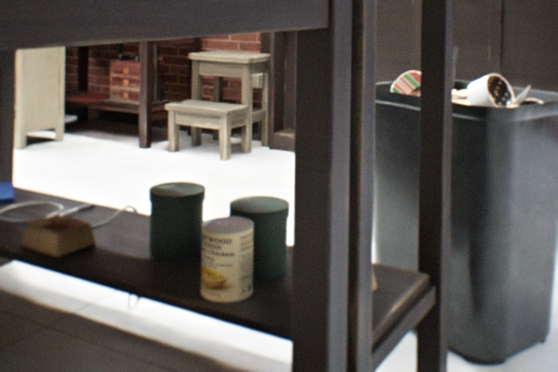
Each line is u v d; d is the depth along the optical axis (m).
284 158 2.981
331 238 0.791
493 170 1.290
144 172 2.713
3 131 1.757
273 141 3.131
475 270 1.313
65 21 0.457
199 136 3.196
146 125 3.099
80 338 1.405
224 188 2.506
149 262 1.241
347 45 0.818
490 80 1.452
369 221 0.922
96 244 1.326
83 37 0.471
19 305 1.549
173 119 3.038
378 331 1.013
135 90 3.257
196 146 3.178
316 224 0.797
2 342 1.385
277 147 3.125
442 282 1.201
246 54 3.178
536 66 2.665
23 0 0.428
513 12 2.707
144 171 2.728
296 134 0.810
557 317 1.530
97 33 0.482
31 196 1.630
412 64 2.891
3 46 0.416
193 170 2.755
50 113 3.193
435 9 1.203
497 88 1.457
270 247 1.179
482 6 2.766
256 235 1.174
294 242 0.811
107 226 1.429
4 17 0.417
